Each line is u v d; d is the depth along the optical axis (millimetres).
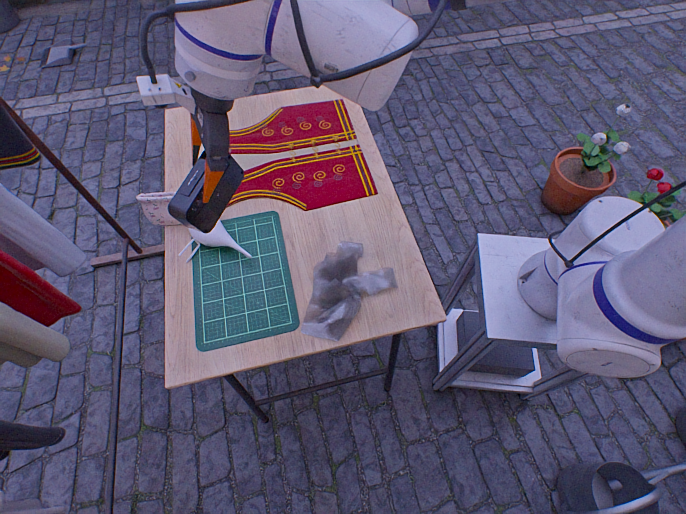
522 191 2025
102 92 2468
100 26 2870
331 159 1117
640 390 1492
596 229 719
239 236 979
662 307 538
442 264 1797
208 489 1326
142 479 1343
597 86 2478
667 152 2167
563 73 2559
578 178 1774
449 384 1368
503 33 2802
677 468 1180
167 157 1130
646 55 2657
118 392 1335
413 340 1600
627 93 2441
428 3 438
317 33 359
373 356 1571
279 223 1000
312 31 358
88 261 1806
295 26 351
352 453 1385
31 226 797
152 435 1416
